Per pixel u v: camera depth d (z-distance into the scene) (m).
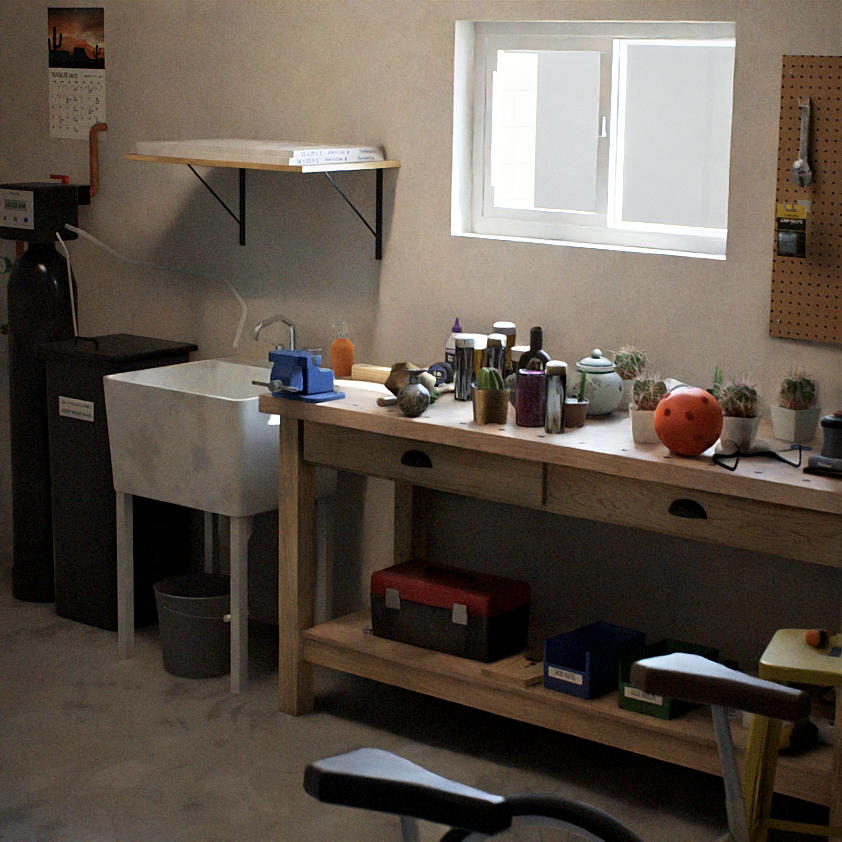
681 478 4.458
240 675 5.591
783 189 4.888
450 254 5.617
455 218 5.609
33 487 6.415
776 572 5.077
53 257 6.335
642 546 5.332
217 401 5.443
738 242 5.017
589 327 5.345
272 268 6.069
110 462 6.058
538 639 5.335
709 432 4.498
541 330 4.994
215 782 4.927
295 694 5.405
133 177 6.410
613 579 5.408
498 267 5.514
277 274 6.059
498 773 5.020
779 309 4.941
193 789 4.879
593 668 4.834
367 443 5.126
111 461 5.792
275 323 6.092
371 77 5.714
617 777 5.006
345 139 5.809
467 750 5.181
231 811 4.743
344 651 5.297
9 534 7.074
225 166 5.549
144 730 5.292
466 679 5.025
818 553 4.324
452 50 5.514
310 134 5.894
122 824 4.653
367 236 5.806
